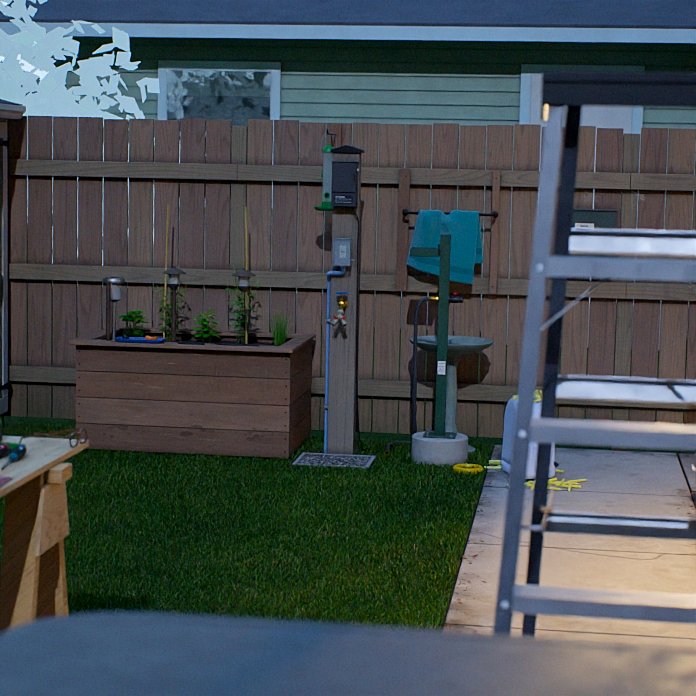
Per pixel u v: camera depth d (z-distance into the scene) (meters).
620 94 2.825
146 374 8.562
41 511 4.061
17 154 9.335
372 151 9.045
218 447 8.551
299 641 1.695
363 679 1.552
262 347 8.429
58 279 9.340
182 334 9.214
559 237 3.033
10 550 4.072
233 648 1.657
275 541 6.635
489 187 8.977
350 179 8.452
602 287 8.910
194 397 8.539
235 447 8.538
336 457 8.604
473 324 9.071
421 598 5.802
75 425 9.390
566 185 2.992
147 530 6.770
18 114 9.199
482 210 8.995
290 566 6.304
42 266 9.345
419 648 1.680
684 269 2.781
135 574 6.096
